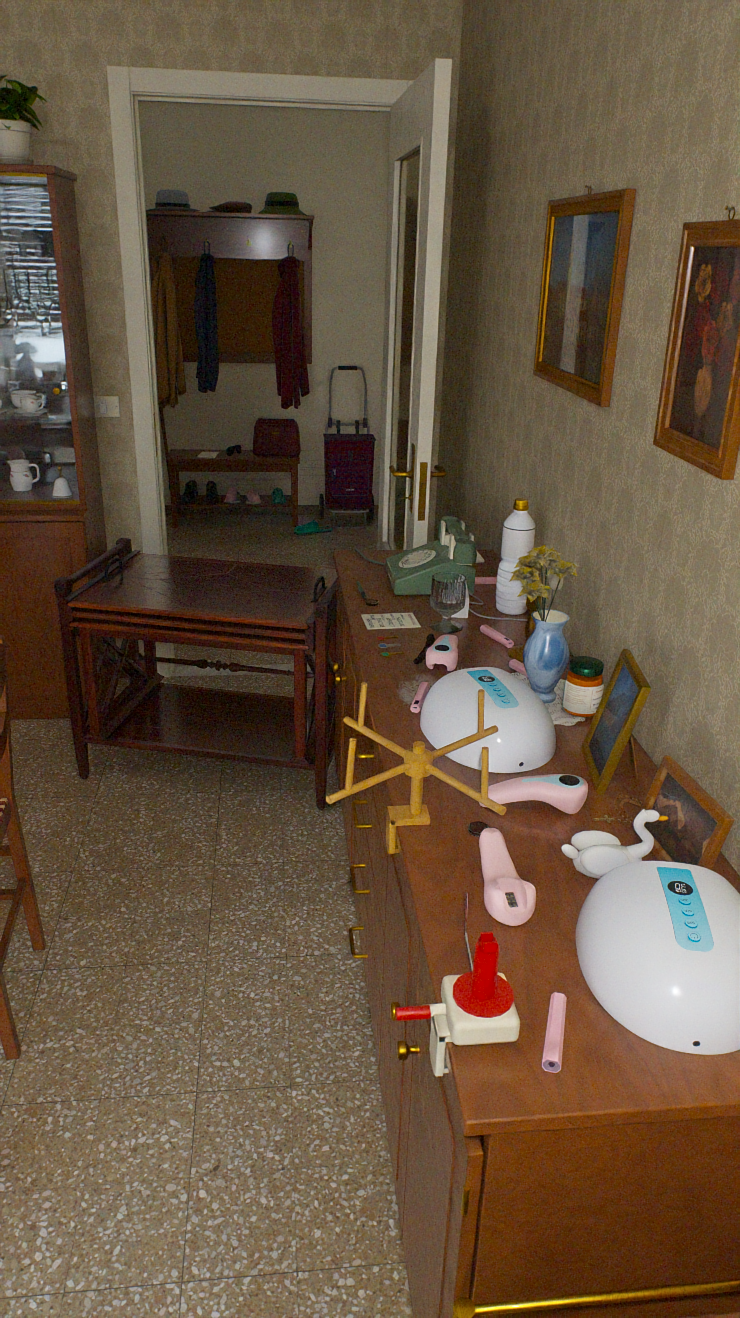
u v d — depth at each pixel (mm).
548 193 2175
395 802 1468
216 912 2523
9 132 2843
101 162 3113
